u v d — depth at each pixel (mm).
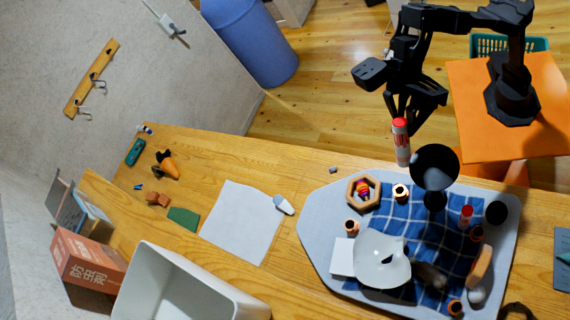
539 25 1590
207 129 2135
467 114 856
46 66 1142
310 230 826
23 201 689
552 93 720
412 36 425
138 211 543
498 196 614
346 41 2425
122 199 591
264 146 1105
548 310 471
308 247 804
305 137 2146
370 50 2247
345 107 2101
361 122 1978
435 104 412
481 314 512
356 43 2358
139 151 1499
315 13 2839
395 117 528
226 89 2215
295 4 2703
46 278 385
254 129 2435
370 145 1866
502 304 520
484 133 800
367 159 882
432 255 639
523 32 525
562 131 662
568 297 466
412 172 506
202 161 1234
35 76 1106
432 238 658
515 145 729
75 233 448
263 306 317
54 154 1265
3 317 284
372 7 2490
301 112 2278
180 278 415
